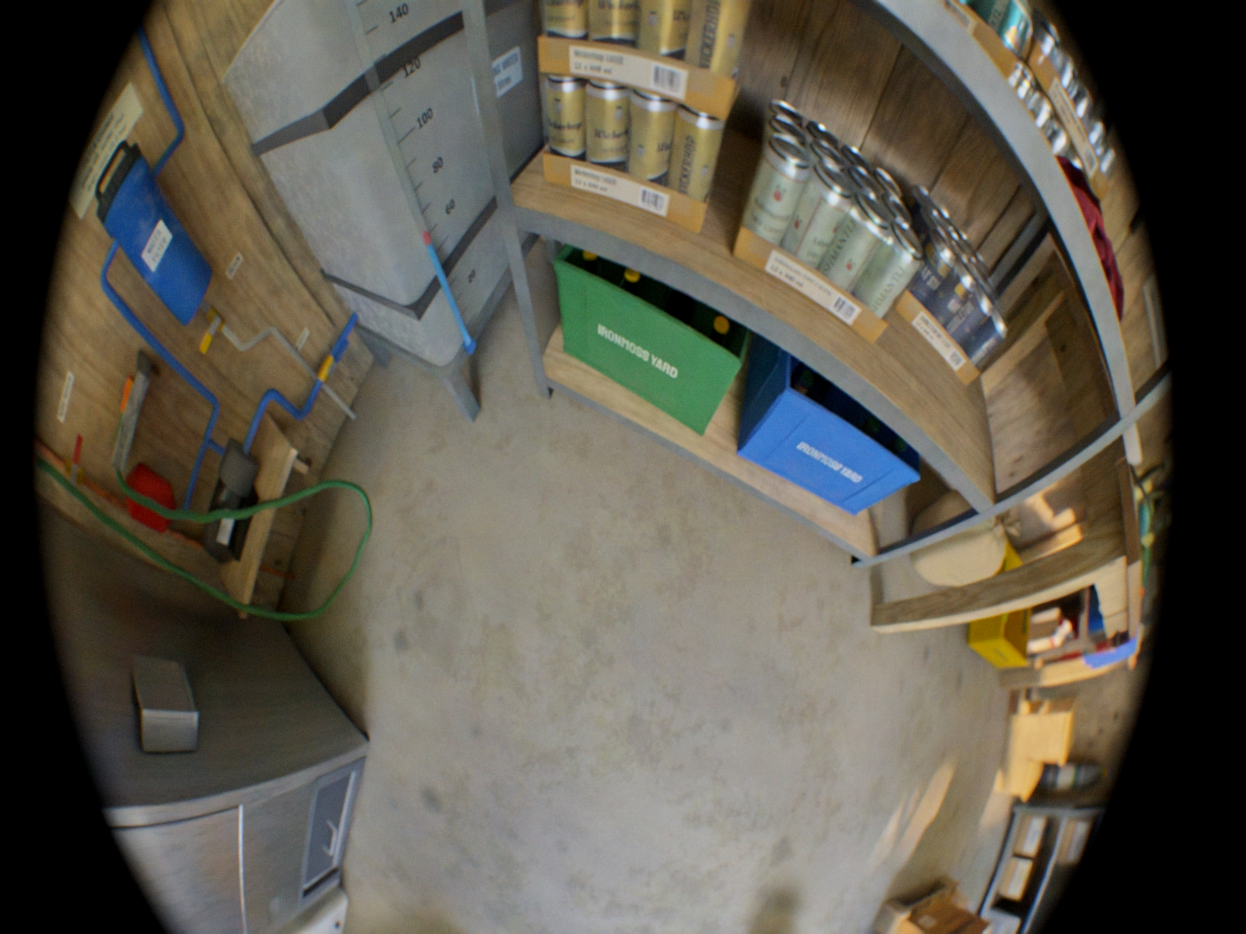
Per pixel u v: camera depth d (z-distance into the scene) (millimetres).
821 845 551
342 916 354
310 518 804
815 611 773
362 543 781
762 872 546
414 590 769
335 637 707
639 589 794
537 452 891
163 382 230
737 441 804
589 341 762
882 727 648
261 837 185
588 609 778
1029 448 469
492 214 670
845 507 727
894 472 538
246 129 255
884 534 835
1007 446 555
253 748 258
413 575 781
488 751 661
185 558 333
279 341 563
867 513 752
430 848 553
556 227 459
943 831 441
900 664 704
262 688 388
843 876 494
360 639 715
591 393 832
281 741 337
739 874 551
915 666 695
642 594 791
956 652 686
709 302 442
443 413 920
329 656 687
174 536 281
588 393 831
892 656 715
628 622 770
